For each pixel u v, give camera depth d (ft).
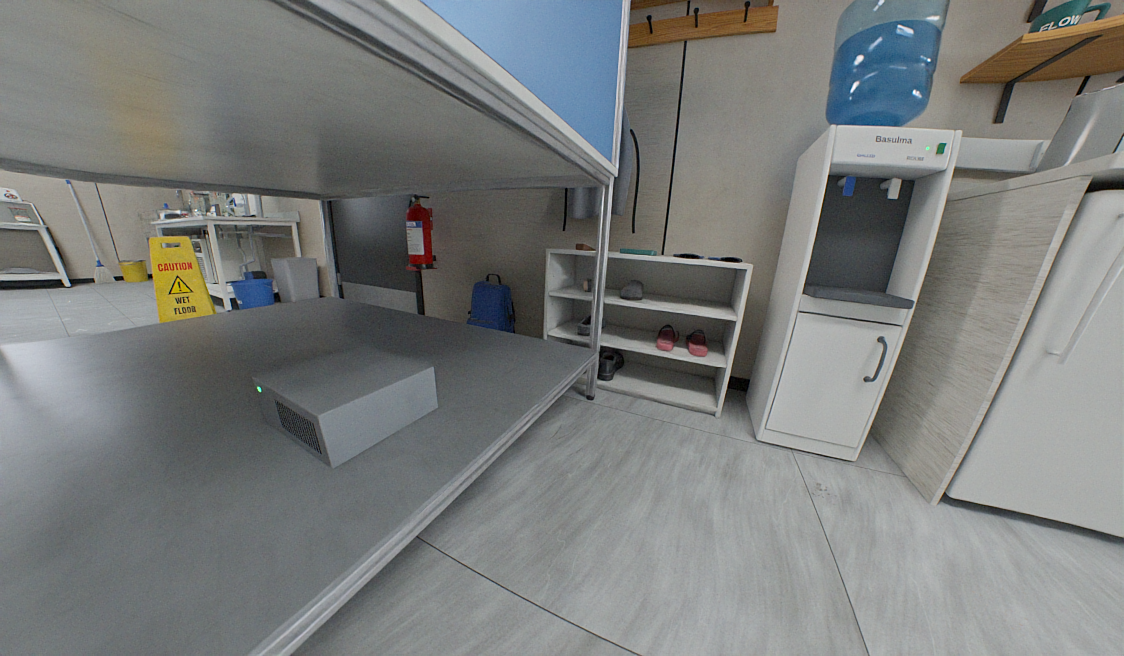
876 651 1.377
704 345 4.011
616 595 1.741
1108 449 1.757
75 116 1.516
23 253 8.732
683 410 3.960
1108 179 1.572
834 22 3.070
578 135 2.307
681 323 4.638
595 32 3.069
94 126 1.660
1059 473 1.897
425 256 6.020
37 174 2.621
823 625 1.536
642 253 3.820
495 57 3.587
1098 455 1.784
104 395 1.963
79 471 1.295
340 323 4.308
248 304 6.797
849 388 2.810
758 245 4.051
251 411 2.041
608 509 2.382
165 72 1.124
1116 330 1.620
